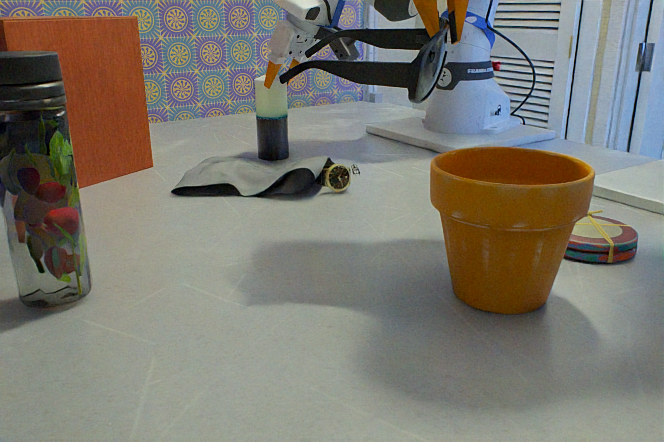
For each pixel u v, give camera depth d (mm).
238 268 645
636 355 481
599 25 1922
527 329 521
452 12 624
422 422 406
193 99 1489
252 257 673
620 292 586
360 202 858
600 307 558
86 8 1303
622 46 1878
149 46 1397
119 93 965
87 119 921
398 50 2655
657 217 791
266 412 417
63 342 505
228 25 1485
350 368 466
